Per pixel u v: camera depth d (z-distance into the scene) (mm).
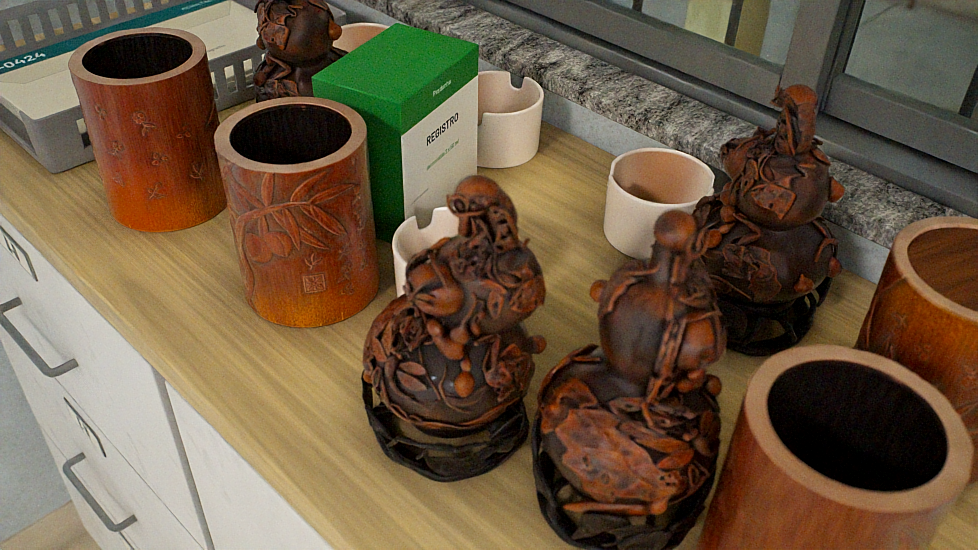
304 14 807
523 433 637
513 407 627
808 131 600
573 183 903
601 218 857
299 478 611
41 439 1507
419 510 593
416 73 758
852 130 836
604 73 944
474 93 830
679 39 898
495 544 574
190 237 819
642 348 508
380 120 738
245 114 696
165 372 708
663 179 853
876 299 601
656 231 486
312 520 605
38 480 1543
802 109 598
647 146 926
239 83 997
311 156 743
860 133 832
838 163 814
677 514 587
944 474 438
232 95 998
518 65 966
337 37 831
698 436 522
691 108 889
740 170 647
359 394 672
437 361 563
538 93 927
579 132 988
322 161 646
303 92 851
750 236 663
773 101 613
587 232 839
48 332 991
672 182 852
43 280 886
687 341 494
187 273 778
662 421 523
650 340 505
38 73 1014
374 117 739
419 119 753
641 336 507
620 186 846
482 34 1012
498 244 515
